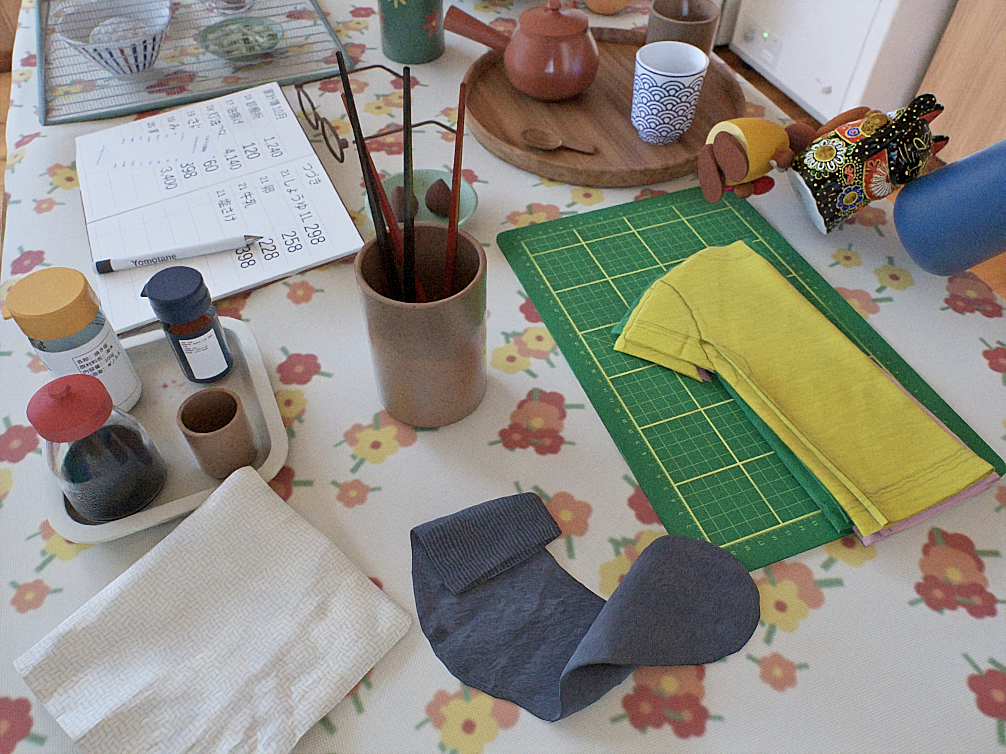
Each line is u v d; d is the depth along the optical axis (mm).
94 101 822
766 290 604
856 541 476
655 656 416
